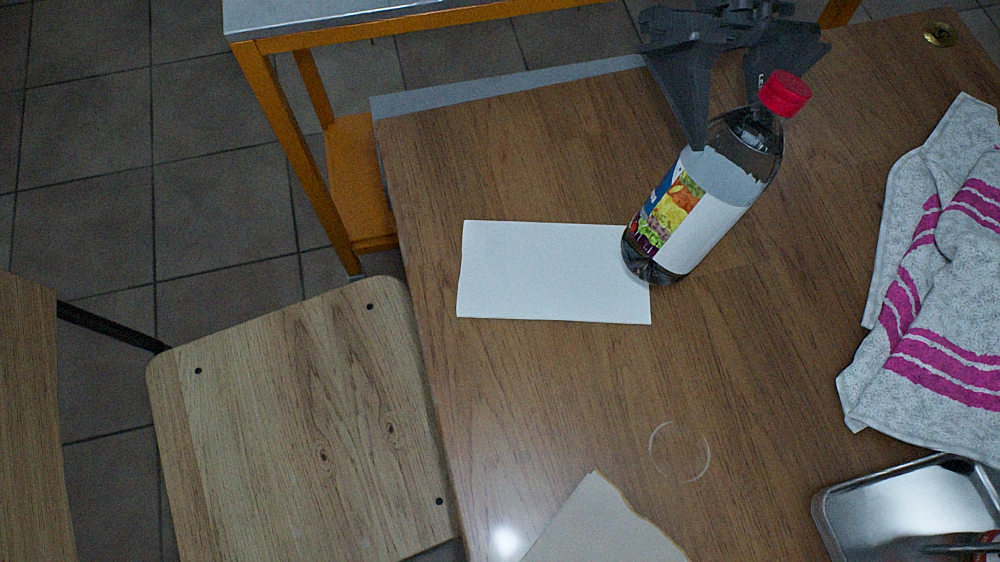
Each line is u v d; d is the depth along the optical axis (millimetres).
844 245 660
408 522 825
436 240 663
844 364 607
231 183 1574
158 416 882
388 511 831
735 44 456
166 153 1611
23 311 697
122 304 1442
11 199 1557
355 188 1309
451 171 698
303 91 1692
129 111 1666
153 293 1453
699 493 560
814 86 746
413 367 911
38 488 632
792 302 634
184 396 894
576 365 608
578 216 674
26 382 671
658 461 571
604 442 578
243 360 915
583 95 741
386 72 1718
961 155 697
